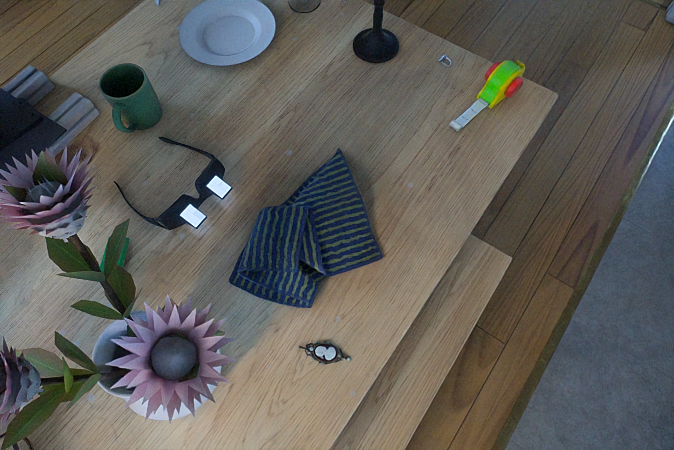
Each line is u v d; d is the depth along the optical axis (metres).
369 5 1.003
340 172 0.797
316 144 0.853
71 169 0.399
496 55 1.936
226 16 0.989
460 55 0.937
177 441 0.646
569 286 1.510
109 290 0.483
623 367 1.400
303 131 0.865
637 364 1.403
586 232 1.589
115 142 0.863
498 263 1.074
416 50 0.945
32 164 0.412
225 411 0.662
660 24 1.992
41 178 0.401
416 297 0.727
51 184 0.395
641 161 1.704
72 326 0.718
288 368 0.685
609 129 1.767
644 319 1.460
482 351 1.428
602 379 1.387
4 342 0.390
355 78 0.917
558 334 1.442
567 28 1.993
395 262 0.752
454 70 0.921
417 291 0.731
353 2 1.008
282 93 0.905
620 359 1.410
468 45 1.962
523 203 1.641
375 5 0.854
